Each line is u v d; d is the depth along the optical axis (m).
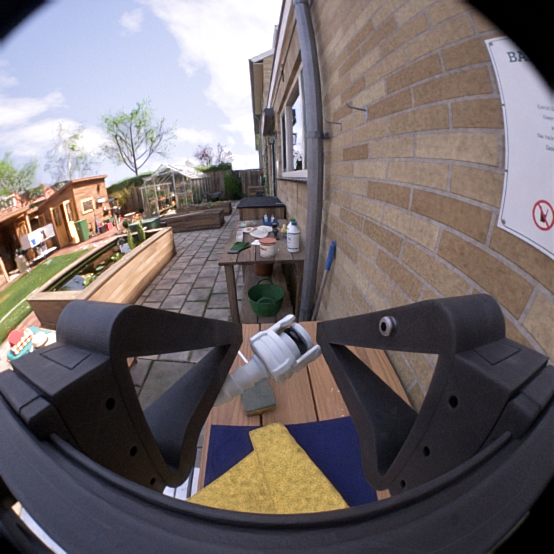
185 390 0.057
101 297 1.670
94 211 7.267
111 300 1.833
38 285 2.900
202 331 0.057
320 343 0.090
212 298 2.343
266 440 0.294
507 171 0.087
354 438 0.281
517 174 0.072
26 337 1.113
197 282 2.695
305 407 0.358
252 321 1.569
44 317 1.586
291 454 0.262
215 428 0.325
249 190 9.111
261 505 0.192
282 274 2.221
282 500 0.196
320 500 0.182
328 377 0.416
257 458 0.266
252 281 2.116
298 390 0.395
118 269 1.954
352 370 0.062
